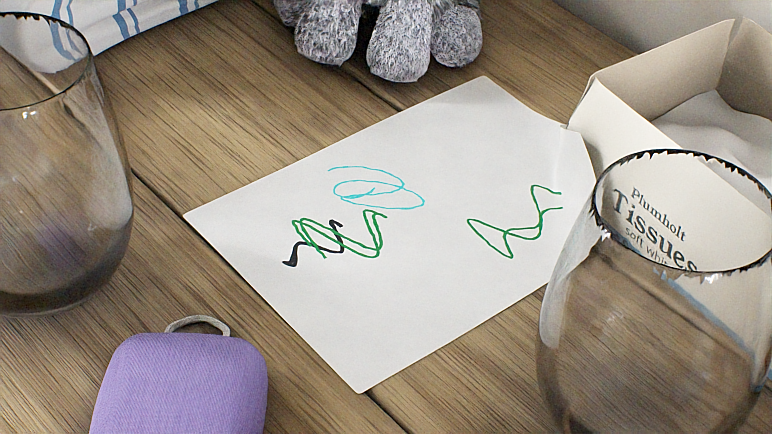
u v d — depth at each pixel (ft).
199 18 2.715
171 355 1.929
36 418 1.940
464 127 2.489
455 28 2.572
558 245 2.260
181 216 2.290
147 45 2.636
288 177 2.359
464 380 2.032
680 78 2.407
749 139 2.397
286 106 2.513
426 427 1.961
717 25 2.350
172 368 1.908
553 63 2.659
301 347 2.067
